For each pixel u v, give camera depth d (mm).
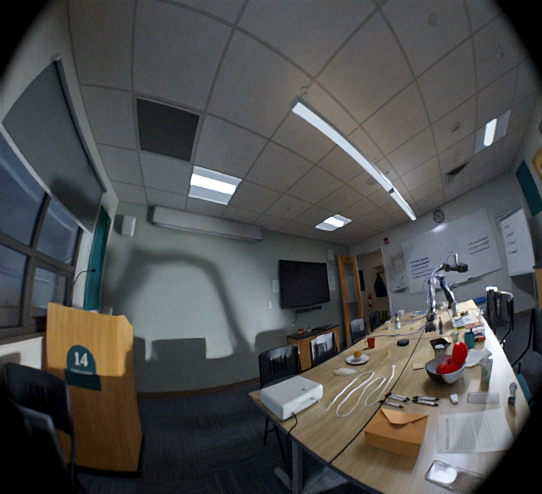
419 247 2954
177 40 585
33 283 413
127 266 1753
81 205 938
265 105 1085
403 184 1985
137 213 2003
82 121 698
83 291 1025
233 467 707
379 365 917
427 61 590
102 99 694
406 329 1458
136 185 1667
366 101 1008
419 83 756
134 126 1004
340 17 533
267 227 3182
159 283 1957
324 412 593
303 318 3131
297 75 883
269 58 780
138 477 362
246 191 2084
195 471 601
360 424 447
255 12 535
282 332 2787
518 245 886
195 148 1373
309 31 629
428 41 473
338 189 2134
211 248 2543
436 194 2181
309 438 440
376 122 1169
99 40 368
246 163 1637
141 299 1753
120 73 611
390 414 375
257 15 550
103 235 1471
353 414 524
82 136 722
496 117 618
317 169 1771
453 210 2303
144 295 1792
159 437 831
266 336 2602
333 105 1077
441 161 1452
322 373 1031
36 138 298
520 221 834
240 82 908
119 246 1745
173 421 1113
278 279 3079
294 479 496
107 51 451
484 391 208
